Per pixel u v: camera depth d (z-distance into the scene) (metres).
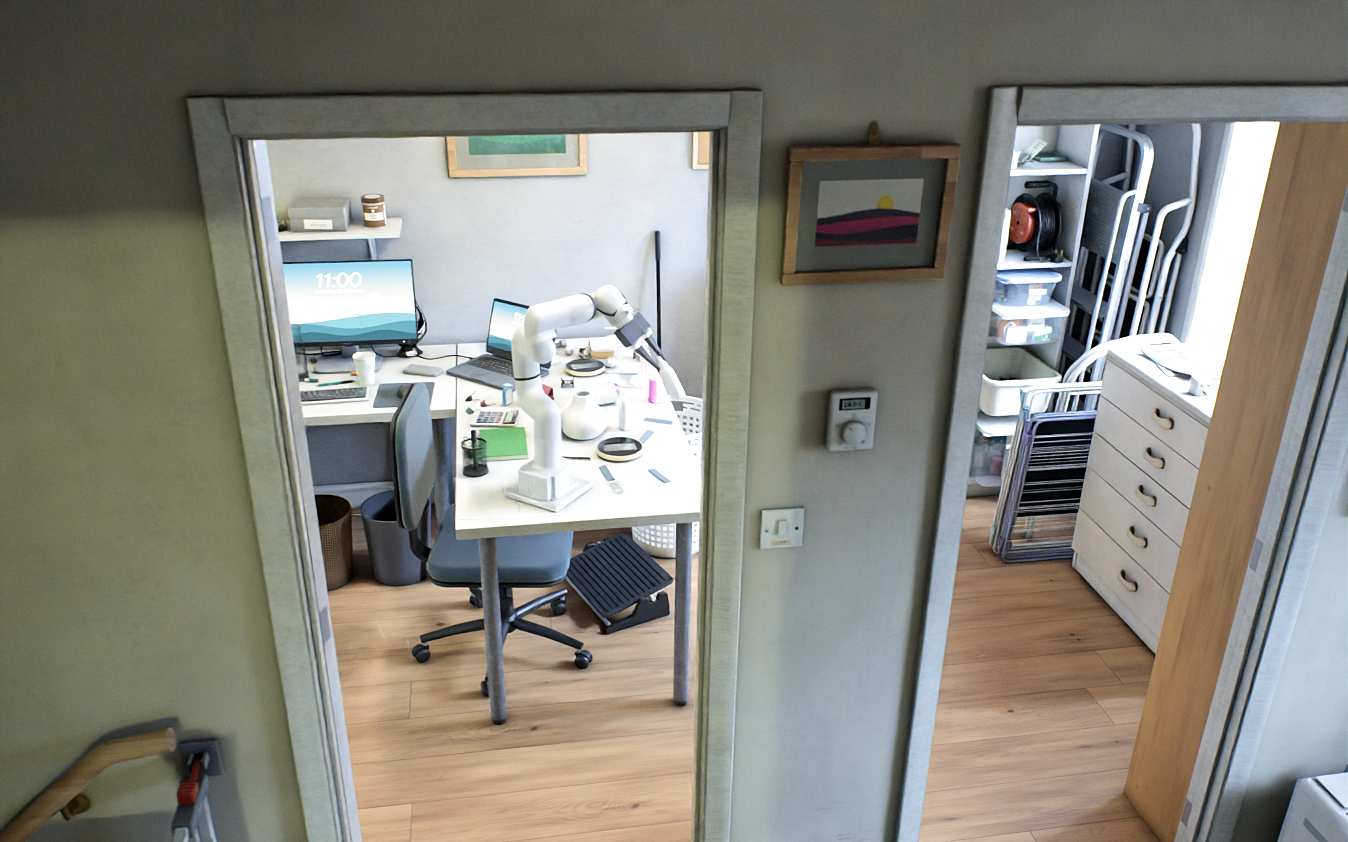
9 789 2.124
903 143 1.898
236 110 1.683
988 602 4.121
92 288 1.769
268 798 2.234
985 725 3.491
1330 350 2.261
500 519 3.164
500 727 3.455
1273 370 2.504
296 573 2.036
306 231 4.017
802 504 2.162
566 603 4.082
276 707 2.149
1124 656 3.828
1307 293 2.385
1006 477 4.257
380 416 3.834
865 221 1.930
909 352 2.065
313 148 4.080
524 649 3.823
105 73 1.646
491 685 3.400
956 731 3.464
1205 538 2.782
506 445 3.565
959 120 1.898
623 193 4.343
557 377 4.142
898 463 2.161
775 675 2.324
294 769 2.216
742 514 2.129
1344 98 1.986
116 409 1.856
